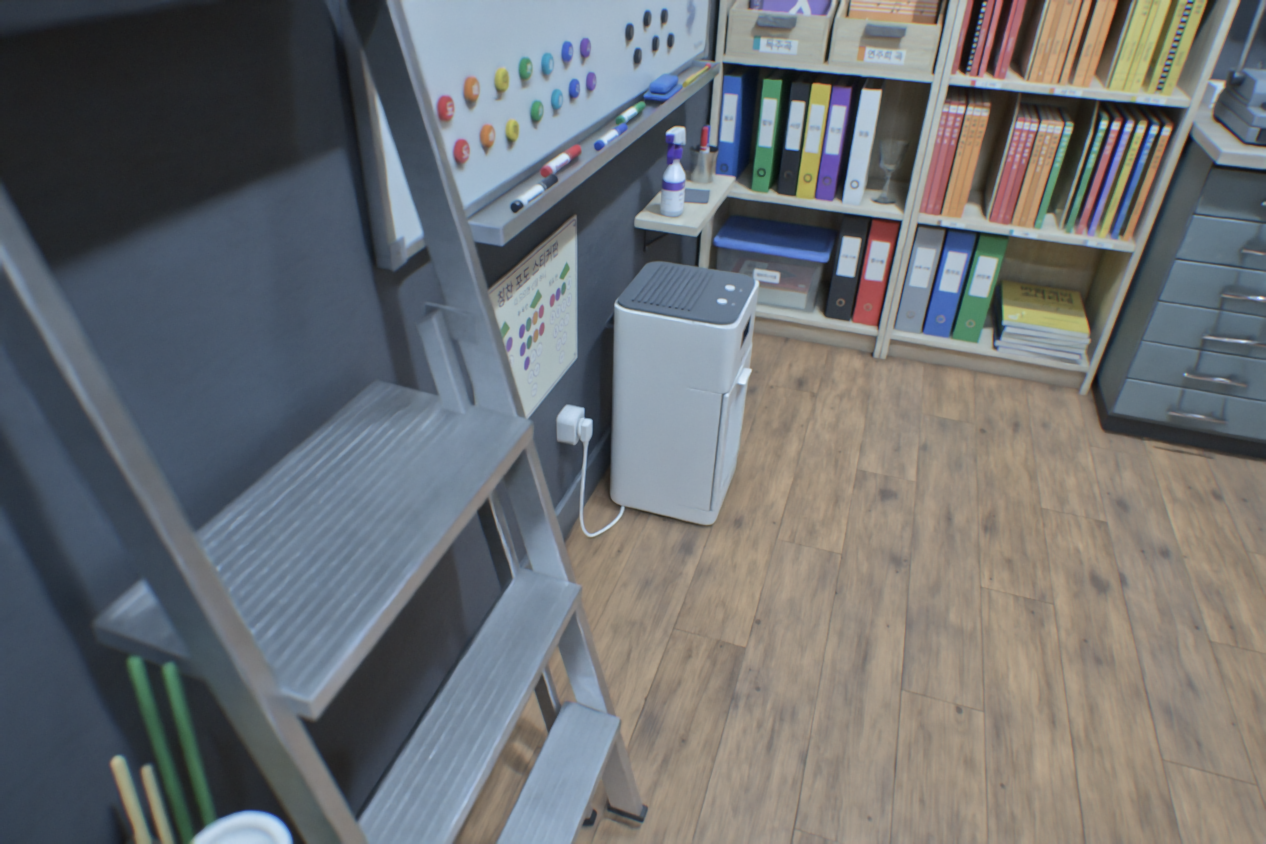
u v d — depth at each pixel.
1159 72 2.033
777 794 1.356
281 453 0.872
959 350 2.512
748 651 1.603
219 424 0.778
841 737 1.450
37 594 0.630
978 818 1.334
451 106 1.004
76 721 0.689
